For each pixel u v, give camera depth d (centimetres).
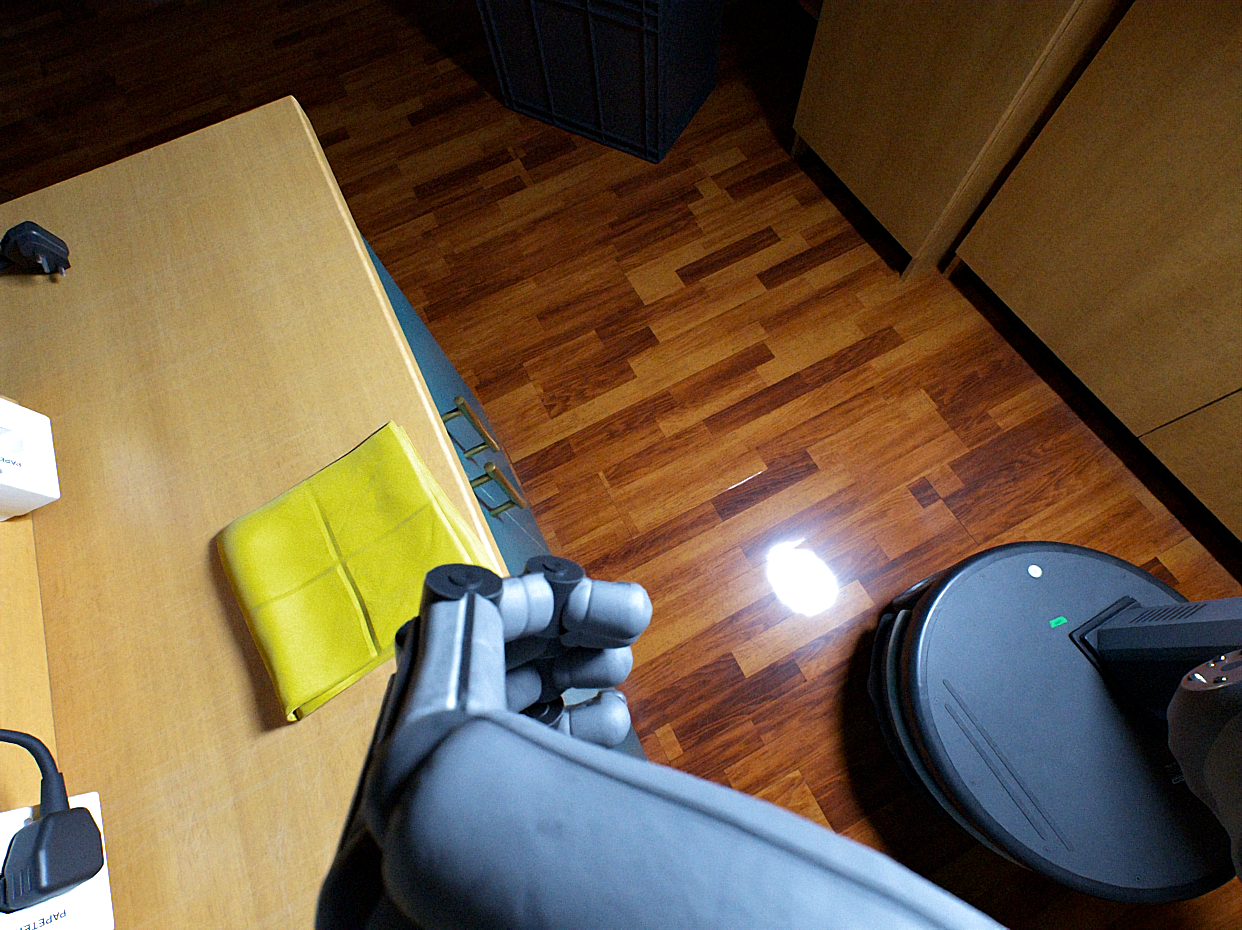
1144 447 120.1
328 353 49.0
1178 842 76.5
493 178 164.8
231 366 49.1
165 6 204.8
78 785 37.7
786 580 117.7
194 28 199.2
